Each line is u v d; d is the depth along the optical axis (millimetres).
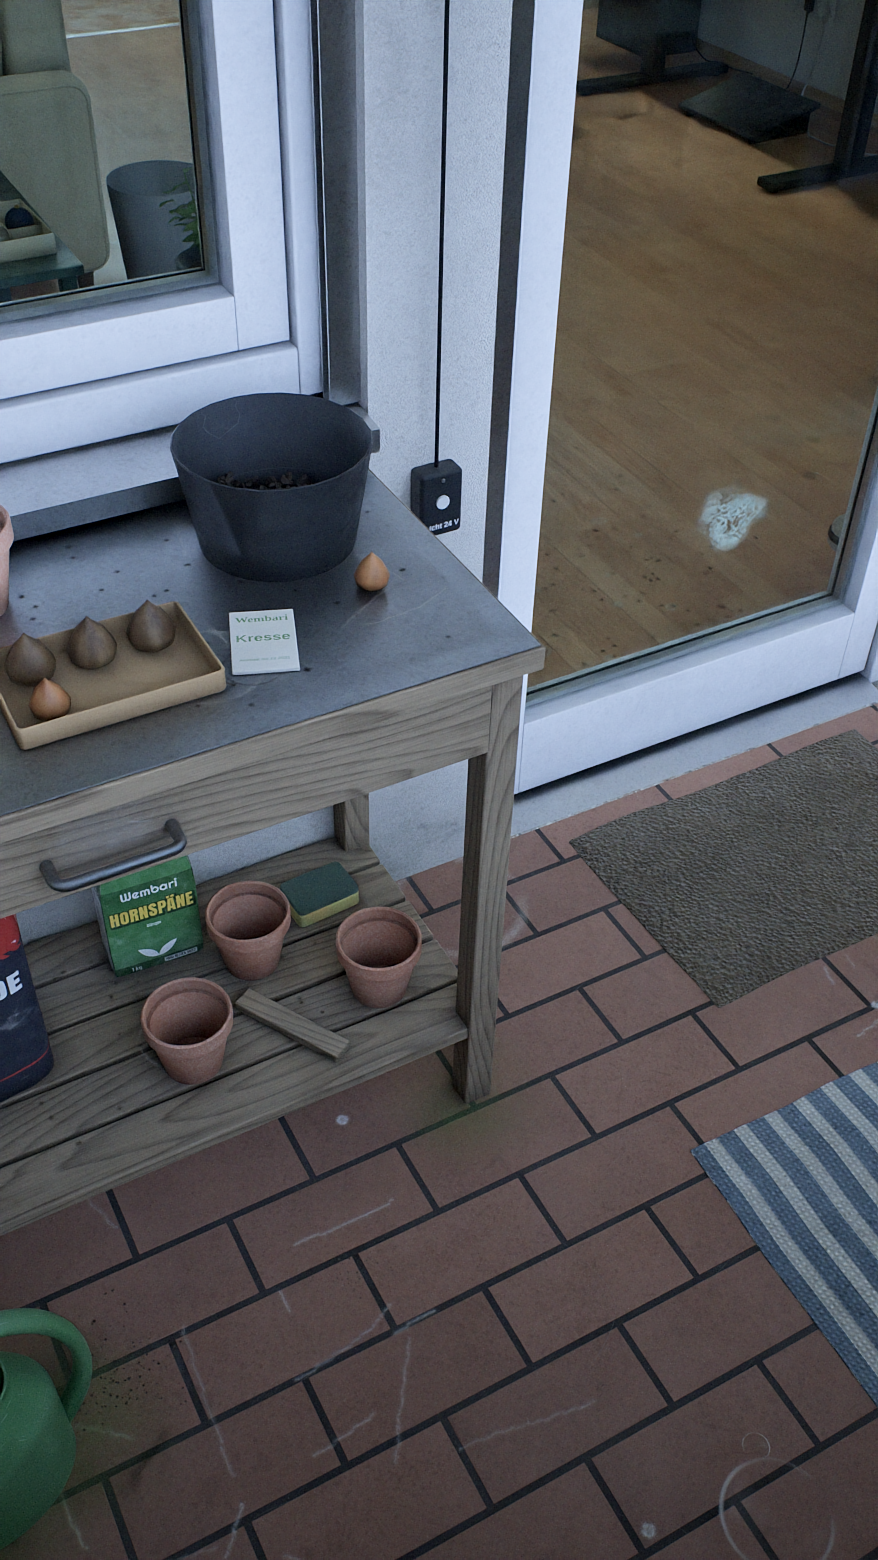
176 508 1586
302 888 1950
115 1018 1816
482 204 1576
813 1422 1608
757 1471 1566
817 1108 1923
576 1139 1882
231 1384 1627
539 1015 2036
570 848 2293
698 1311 1705
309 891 1946
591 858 2271
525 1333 1680
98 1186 1637
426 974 1882
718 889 2224
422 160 1509
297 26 1411
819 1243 1770
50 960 1886
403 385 1671
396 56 1427
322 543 1463
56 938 1915
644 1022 2031
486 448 1789
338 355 1626
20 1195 1623
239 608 1445
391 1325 1684
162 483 1554
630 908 2194
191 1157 1849
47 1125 1695
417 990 1861
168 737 1291
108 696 1329
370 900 1980
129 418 1582
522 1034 2010
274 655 1379
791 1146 1876
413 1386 1630
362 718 1346
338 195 1508
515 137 1567
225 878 2005
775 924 2171
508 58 1486
